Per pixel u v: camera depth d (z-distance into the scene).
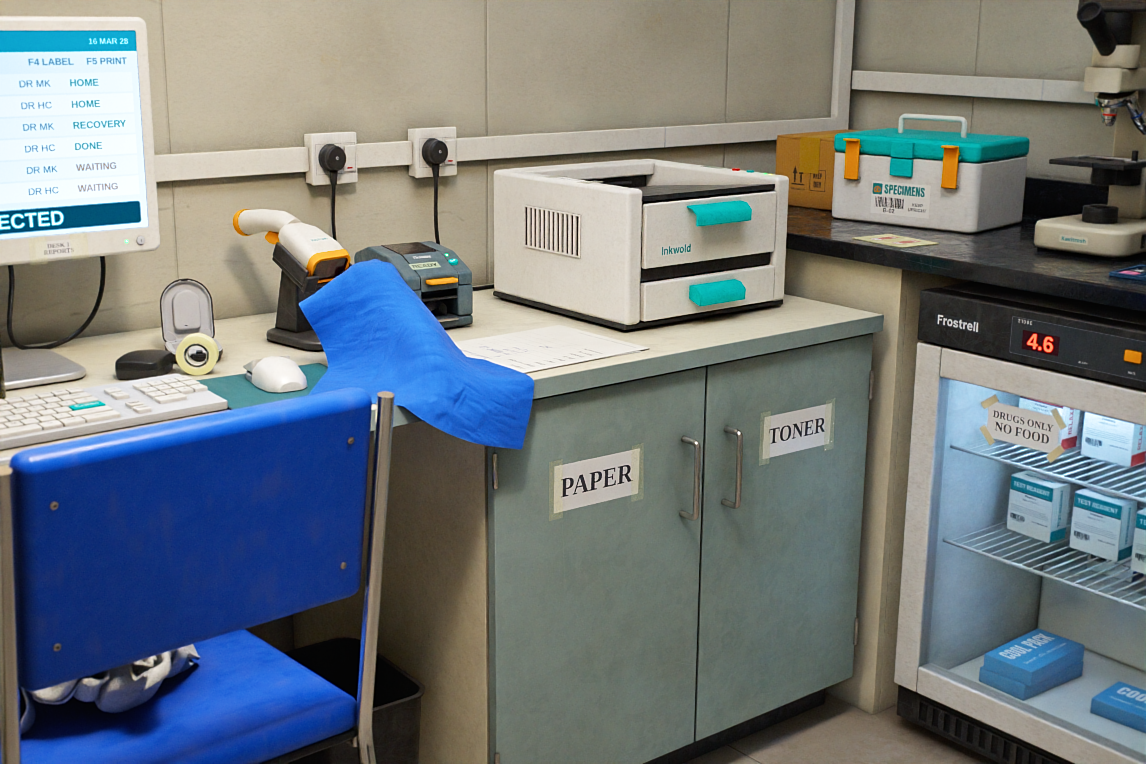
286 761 1.634
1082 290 2.131
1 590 1.309
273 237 2.189
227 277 2.335
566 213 2.322
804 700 2.632
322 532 1.542
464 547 2.061
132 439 1.356
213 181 2.287
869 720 2.610
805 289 2.602
